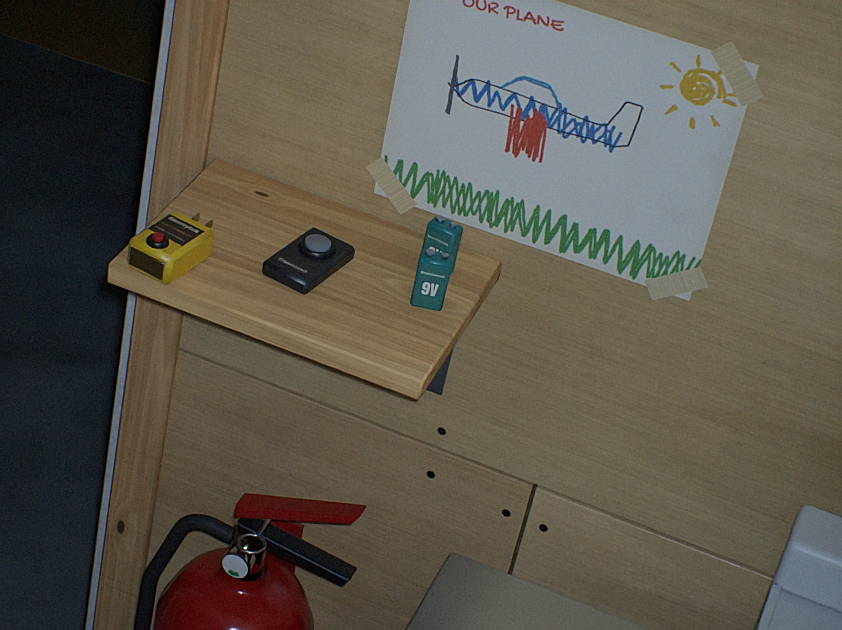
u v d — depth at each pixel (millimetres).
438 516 1866
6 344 3185
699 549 1782
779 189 1588
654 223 1640
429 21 1624
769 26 1527
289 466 1901
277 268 1614
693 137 1591
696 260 1642
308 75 1690
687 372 1697
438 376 1783
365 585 1938
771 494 1726
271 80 1705
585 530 1813
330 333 1577
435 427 1818
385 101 1676
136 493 1969
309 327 1578
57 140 3708
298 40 1677
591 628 1761
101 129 3767
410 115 1672
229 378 1876
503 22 1601
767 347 1659
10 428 3020
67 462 2981
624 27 1567
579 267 1686
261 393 1871
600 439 1761
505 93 1631
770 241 1612
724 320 1661
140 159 3706
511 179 1667
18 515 2868
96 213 3534
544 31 1593
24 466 2956
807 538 1590
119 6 4170
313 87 1694
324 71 1683
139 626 1913
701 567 1788
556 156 1642
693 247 1637
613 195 1641
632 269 1667
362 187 1724
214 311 1586
